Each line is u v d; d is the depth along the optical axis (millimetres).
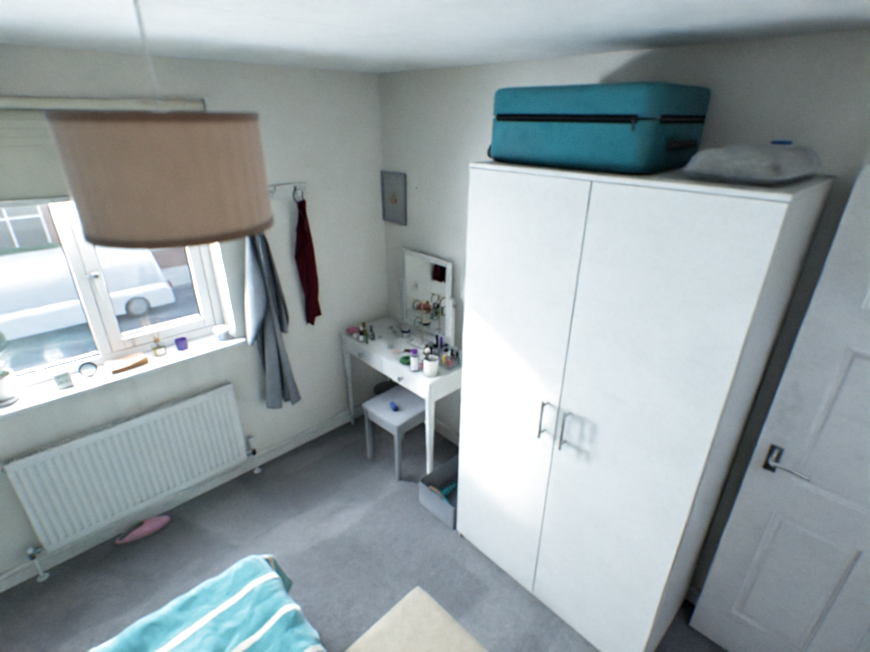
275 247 2645
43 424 2130
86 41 1610
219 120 723
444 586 2255
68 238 2105
